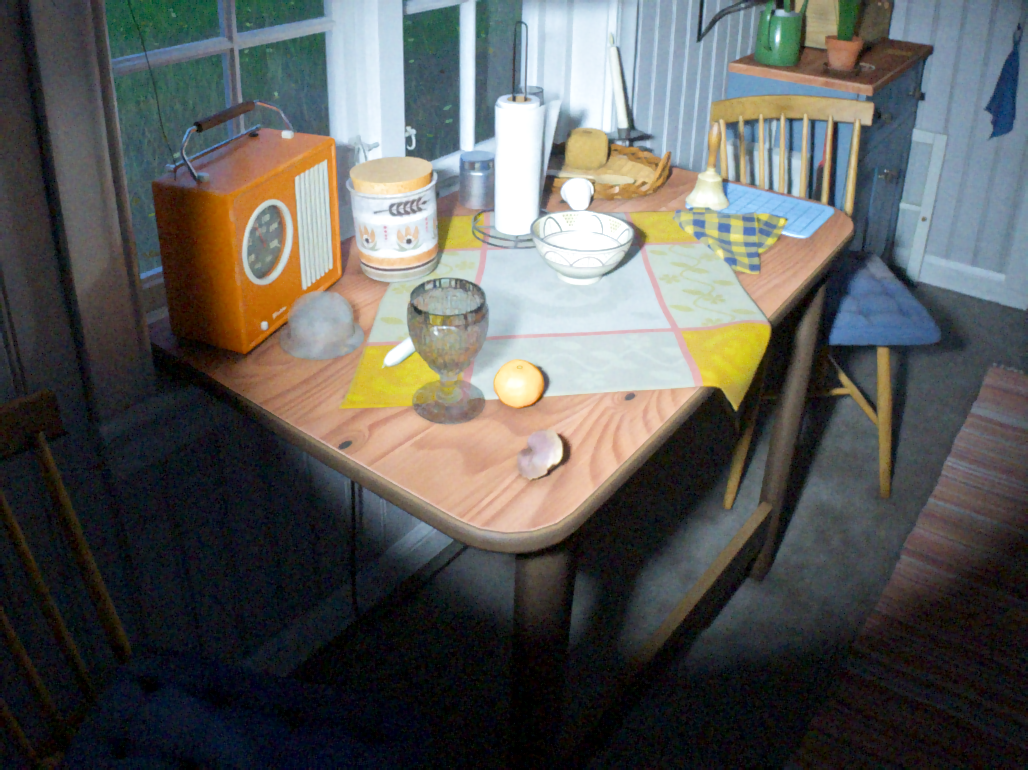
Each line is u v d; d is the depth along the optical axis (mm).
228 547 1399
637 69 2073
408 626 1682
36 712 1172
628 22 1955
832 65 2286
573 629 1666
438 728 1465
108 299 1110
